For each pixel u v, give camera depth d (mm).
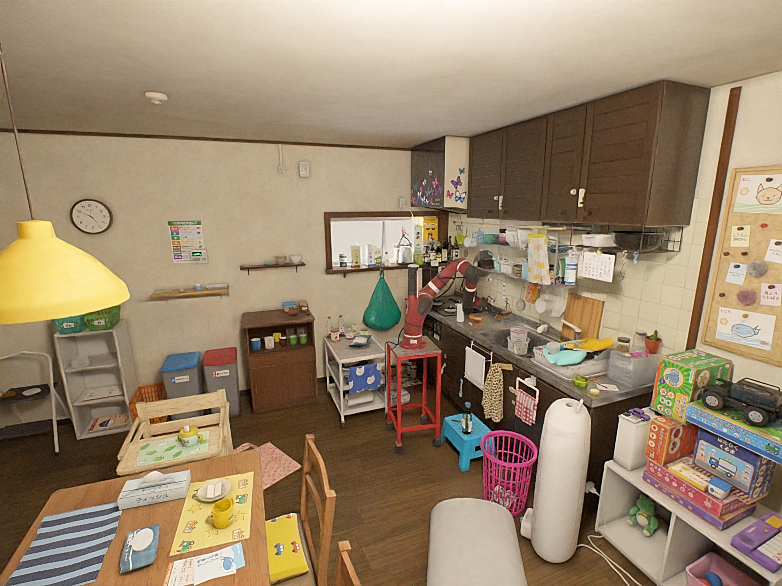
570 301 2811
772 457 1471
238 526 1359
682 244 2069
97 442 3008
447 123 2713
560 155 2345
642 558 1953
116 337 2994
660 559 1945
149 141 3057
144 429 2073
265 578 1167
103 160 2972
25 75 1645
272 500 2416
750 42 1342
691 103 1839
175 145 3128
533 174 2577
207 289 3338
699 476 1735
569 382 2213
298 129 2898
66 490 1527
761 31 1255
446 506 2050
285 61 1542
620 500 2181
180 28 1243
